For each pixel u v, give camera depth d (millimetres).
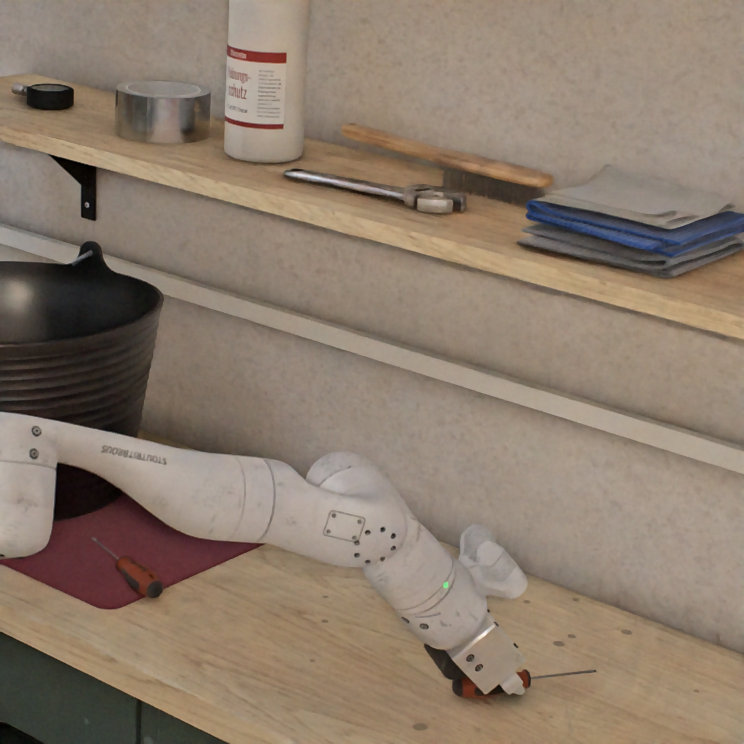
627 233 1659
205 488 1480
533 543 2027
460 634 1662
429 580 1616
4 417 1406
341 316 2127
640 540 1939
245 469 1506
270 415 2232
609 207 1677
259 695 1749
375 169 1965
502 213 1820
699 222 1700
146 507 1491
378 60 2011
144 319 2045
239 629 1872
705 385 1848
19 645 1923
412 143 1924
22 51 2360
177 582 1962
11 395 1976
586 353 1929
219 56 2153
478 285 1996
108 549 2023
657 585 1938
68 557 1998
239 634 1861
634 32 1809
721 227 1691
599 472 1952
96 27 2267
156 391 2347
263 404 2236
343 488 1553
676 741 1714
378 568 1613
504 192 1873
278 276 2174
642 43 1806
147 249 2299
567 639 1893
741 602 1879
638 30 1806
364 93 2033
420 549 1608
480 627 1677
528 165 1921
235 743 1722
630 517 1940
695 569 1905
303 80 1954
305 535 1528
